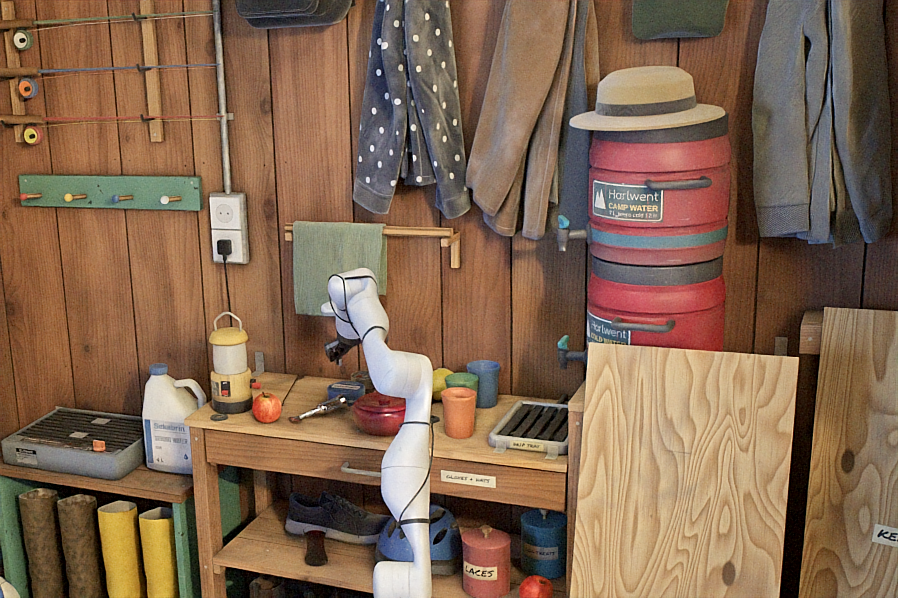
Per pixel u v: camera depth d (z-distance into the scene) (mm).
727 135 2497
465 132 2992
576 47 2689
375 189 3023
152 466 3424
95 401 3765
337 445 2946
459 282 3102
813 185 2523
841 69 2403
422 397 2523
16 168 3672
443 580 3002
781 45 2526
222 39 3236
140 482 3360
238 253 3340
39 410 3884
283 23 2992
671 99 2453
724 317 2818
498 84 2815
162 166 3427
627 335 2581
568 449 2670
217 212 3337
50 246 3689
